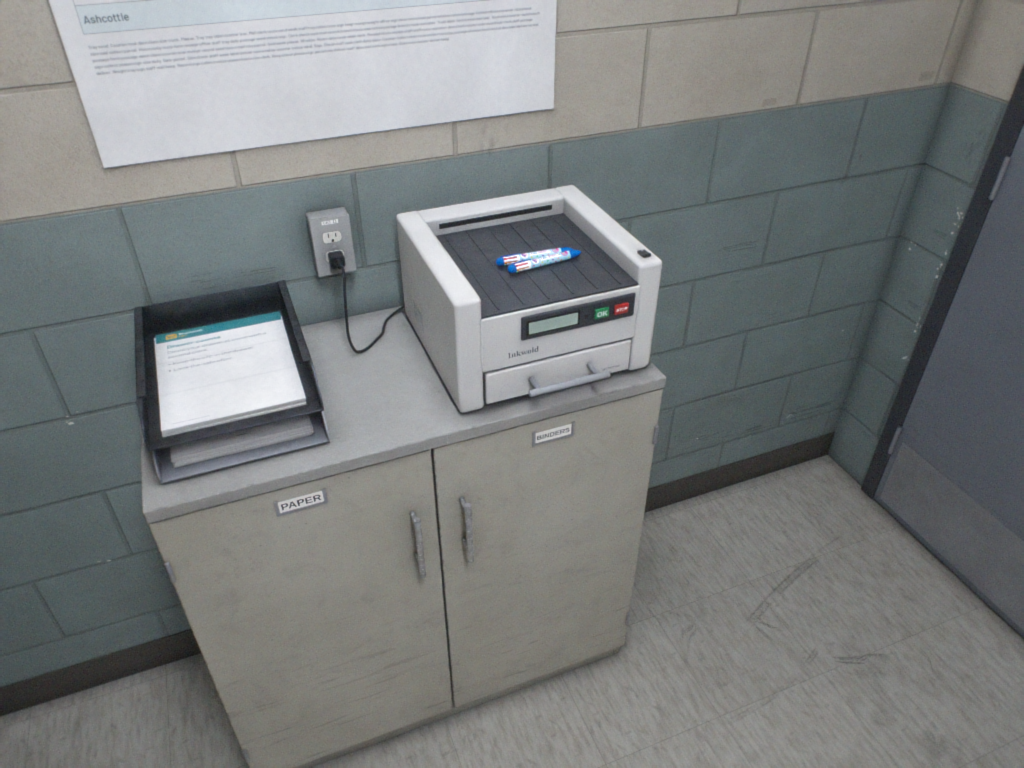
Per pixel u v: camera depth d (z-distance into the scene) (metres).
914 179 1.985
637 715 1.839
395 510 1.350
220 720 1.830
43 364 1.400
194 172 1.311
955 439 2.056
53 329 1.371
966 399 1.994
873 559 2.215
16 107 1.162
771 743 1.785
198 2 1.171
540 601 1.677
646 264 1.283
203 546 1.232
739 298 1.989
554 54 1.429
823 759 1.755
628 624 1.862
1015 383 1.854
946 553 2.172
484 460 1.364
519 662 1.784
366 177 1.430
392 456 1.269
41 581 1.666
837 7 1.607
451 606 1.567
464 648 1.668
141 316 1.334
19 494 1.529
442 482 1.355
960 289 1.937
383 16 1.281
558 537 1.572
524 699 1.872
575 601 1.729
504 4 1.344
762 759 1.755
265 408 1.207
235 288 1.456
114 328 1.412
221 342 1.349
